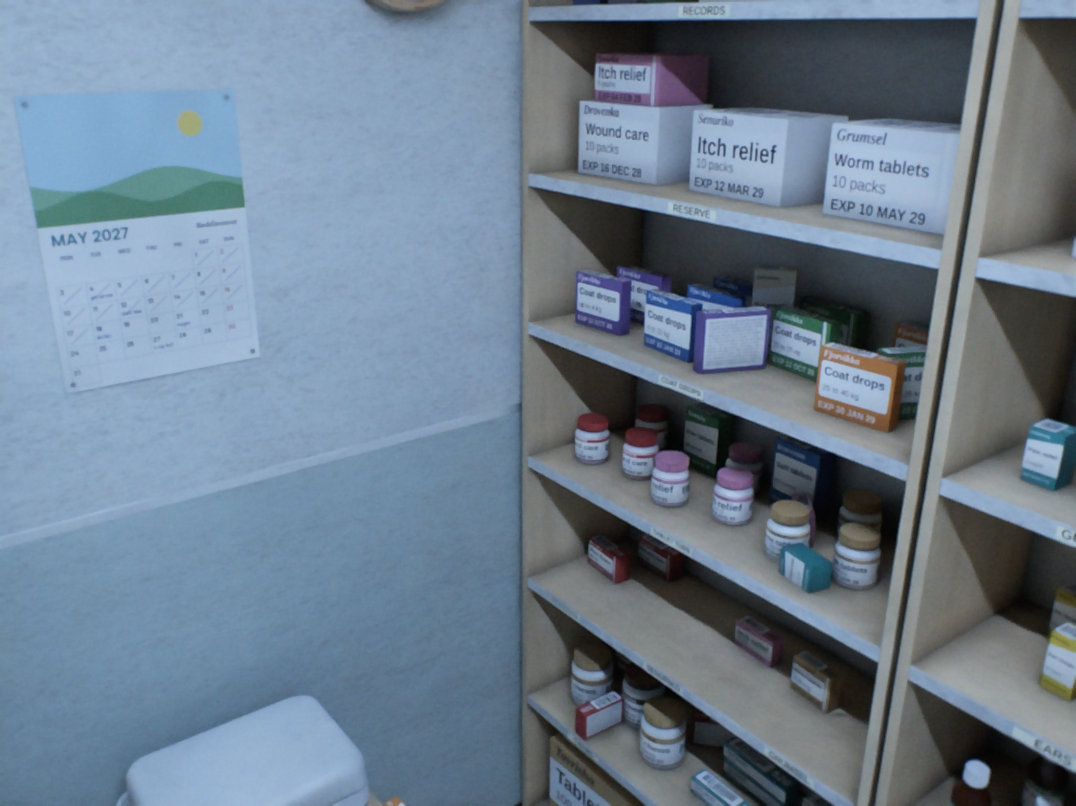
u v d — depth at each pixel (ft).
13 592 4.890
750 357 5.308
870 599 4.891
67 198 4.511
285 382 5.454
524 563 6.829
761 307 5.289
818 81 5.232
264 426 5.455
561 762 7.205
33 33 4.254
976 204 3.685
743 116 4.845
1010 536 4.626
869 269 5.224
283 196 5.139
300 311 5.385
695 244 6.201
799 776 5.092
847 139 4.418
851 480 5.612
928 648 4.444
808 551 5.040
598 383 6.715
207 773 5.081
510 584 6.960
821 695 5.490
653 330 5.639
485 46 5.600
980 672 4.338
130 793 5.062
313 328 5.462
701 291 5.674
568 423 6.654
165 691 5.559
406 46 5.310
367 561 6.147
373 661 6.410
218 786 4.995
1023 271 3.599
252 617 5.762
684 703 7.109
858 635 4.599
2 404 4.610
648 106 5.369
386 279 5.650
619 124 5.547
